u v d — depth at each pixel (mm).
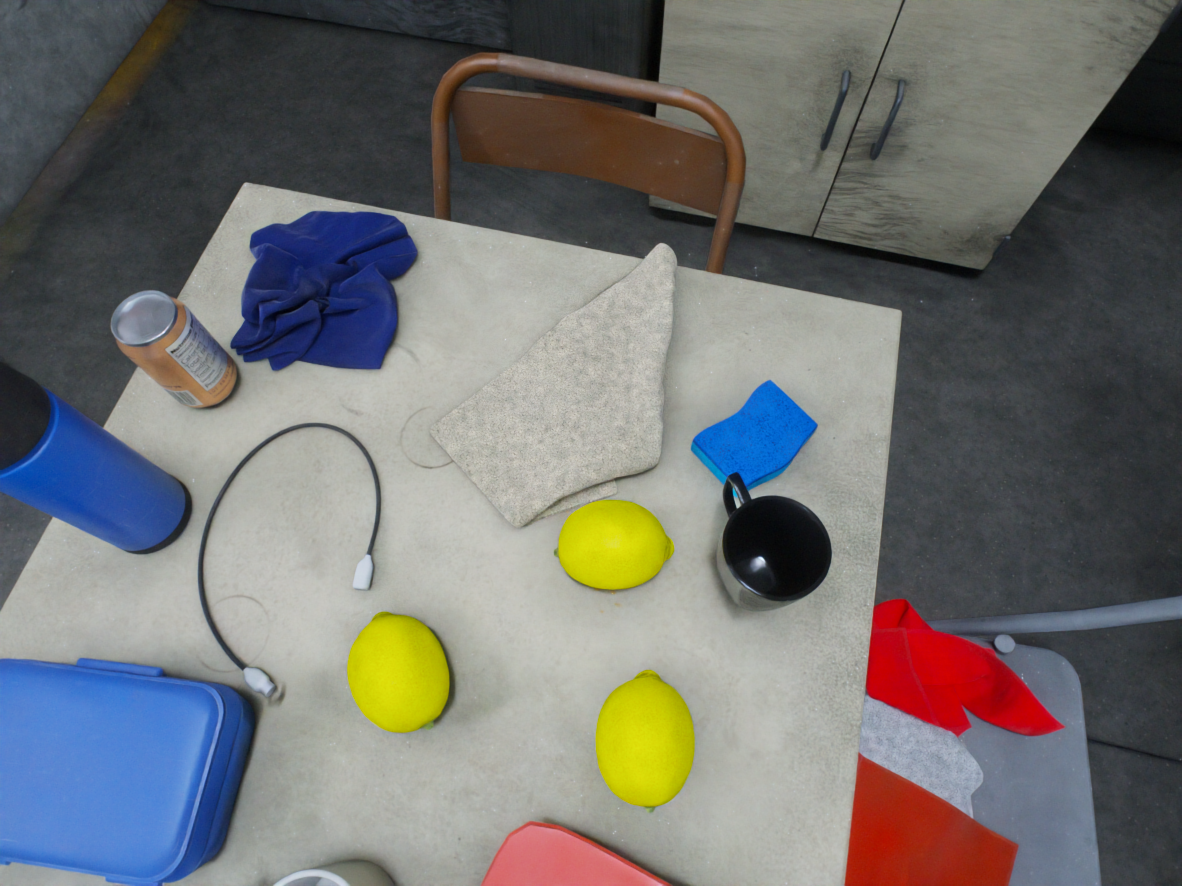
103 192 1817
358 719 610
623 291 771
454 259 802
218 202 1798
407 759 597
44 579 661
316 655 631
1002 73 1202
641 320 750
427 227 821
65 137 1890
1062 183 1789
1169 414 1528
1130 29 1088
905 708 831
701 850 567
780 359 746
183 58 2014
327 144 1871
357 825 577
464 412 720
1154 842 1205
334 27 2055
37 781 524
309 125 1900
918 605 1373
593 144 948
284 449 712
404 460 705
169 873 505
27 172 1809
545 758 596
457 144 1864
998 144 1322
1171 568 1394
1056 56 1154
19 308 1677
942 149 1362
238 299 785
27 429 488
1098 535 1423
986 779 841
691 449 699
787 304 773
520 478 689
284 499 691
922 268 1688
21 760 530
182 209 1790
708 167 908
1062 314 1633
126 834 510
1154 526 1429
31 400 492
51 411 514
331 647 634
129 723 540
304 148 1867
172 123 1911
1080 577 1390
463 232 817
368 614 645
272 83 1966
